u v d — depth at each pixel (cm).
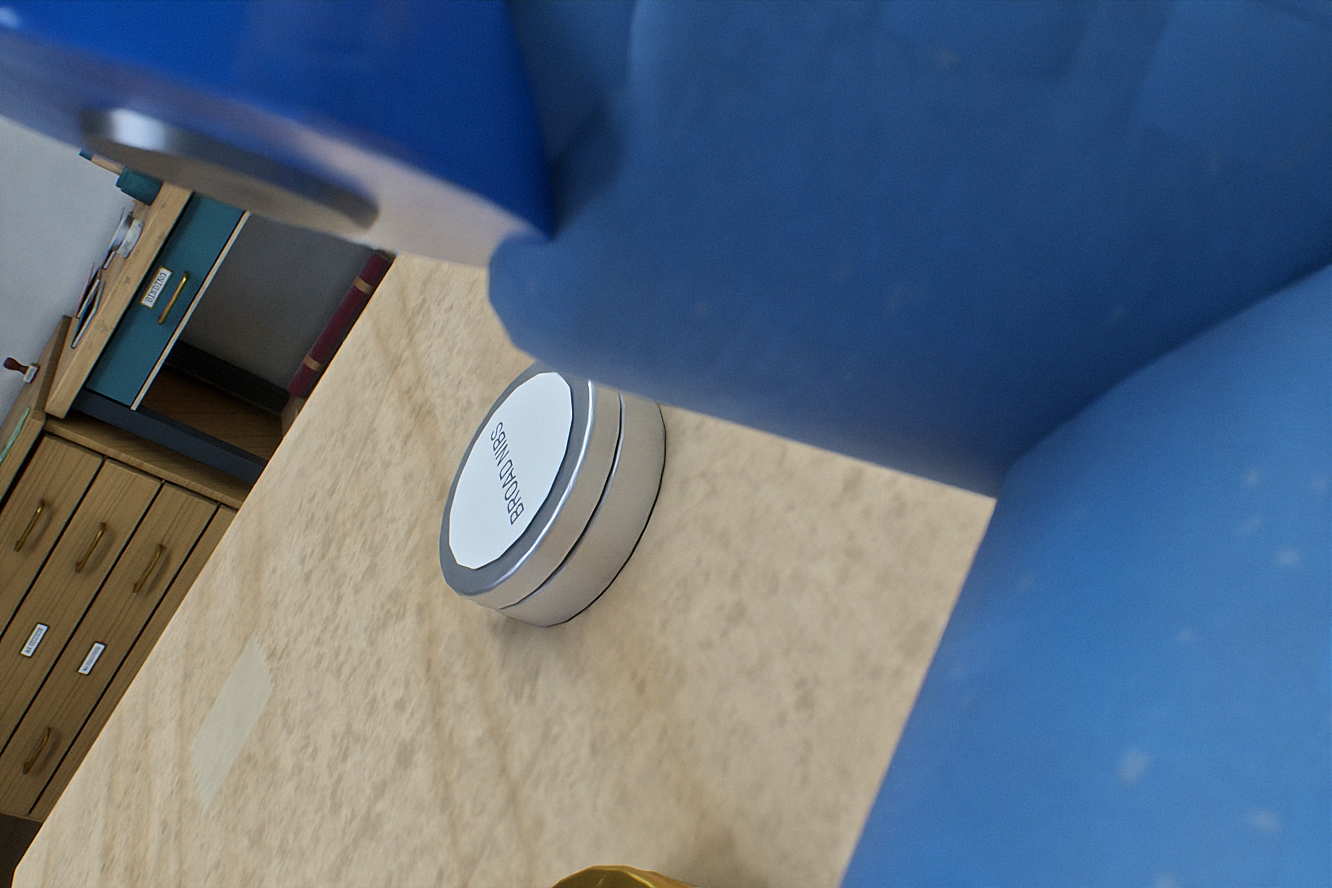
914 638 15.3
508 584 21.3
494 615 24.8
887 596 16.0
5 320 283.9
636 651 20.1
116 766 43.3
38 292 283.4
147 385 248.7
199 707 38.3
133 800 39.8
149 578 261.7
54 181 273.7
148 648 269.3
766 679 17.2
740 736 17.1
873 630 15.9
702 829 16.9
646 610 20.4
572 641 21.9
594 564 21.3
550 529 20.7
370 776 26.2
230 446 263.5
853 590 16.6
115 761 43.7
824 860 14.9
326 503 36.9
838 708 15.8
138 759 41.4
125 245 236.5
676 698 18.7
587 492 20.8
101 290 250.5
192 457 258.4
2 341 285.8
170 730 39.8
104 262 268.7
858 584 16.5
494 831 21.2
